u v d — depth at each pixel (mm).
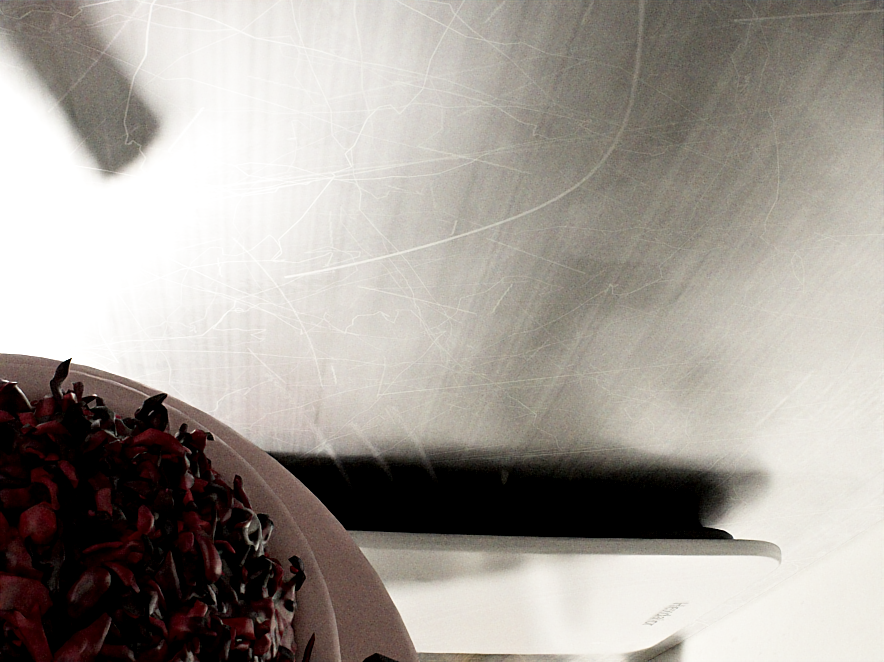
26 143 184
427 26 162
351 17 159
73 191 198
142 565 100
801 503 367
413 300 237
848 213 207
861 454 326
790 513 377
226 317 242
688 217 208
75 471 103
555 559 353
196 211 205
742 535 399
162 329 247
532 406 288
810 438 313
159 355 259
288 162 192
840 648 413
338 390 278
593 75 172
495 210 206
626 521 379
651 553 352
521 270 226
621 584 386
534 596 398
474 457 321
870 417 300
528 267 225
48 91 172
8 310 238
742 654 504
